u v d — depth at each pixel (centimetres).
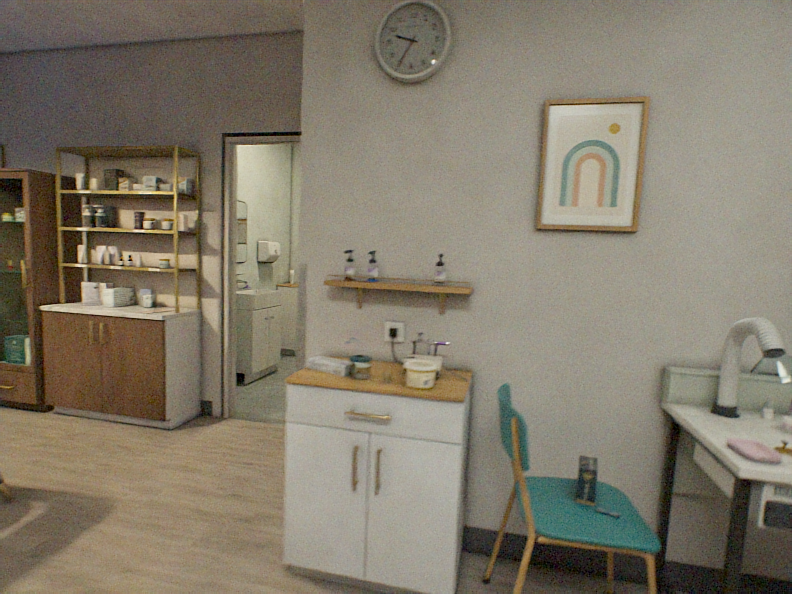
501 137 176.8
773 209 158.5
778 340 130.1
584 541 131.2
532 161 175.0
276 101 306.1
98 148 312.3
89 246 349.6
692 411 156.7
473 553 193.6
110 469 252.5
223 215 325.5
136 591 164.2
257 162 484.0
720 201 161.9
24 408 336.4
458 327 187.2
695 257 165.3
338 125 191.1
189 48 317.1
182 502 222.8
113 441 288.5
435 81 180.5
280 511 218.8
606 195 169.0
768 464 116.0
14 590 162.2
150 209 335.2
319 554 166.8
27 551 182.9
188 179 318.7
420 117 183.1
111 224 337.2
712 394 160.8
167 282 337.5
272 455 278.4
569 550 184.4
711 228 163.3
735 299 163.6
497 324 183.5
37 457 262.8
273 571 177.5
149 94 327.5
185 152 311.0
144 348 302.2
